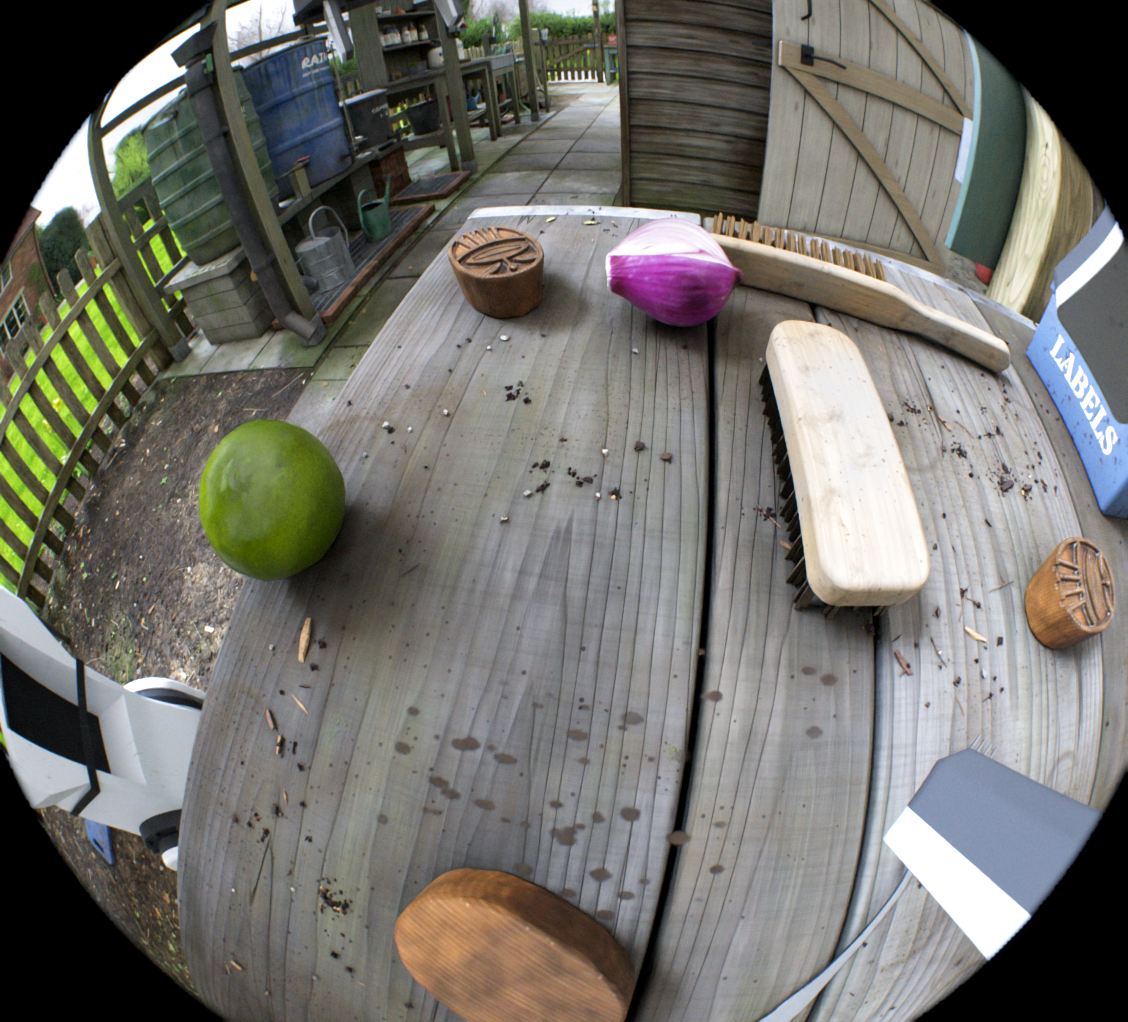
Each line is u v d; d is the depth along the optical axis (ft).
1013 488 0.664
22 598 2.804
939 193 3.495
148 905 1.563
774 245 0.988
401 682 0.580
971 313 1.008
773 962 0.330
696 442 0.762
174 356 5.873
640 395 0.826
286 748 0.524
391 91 7.114
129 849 1.939
